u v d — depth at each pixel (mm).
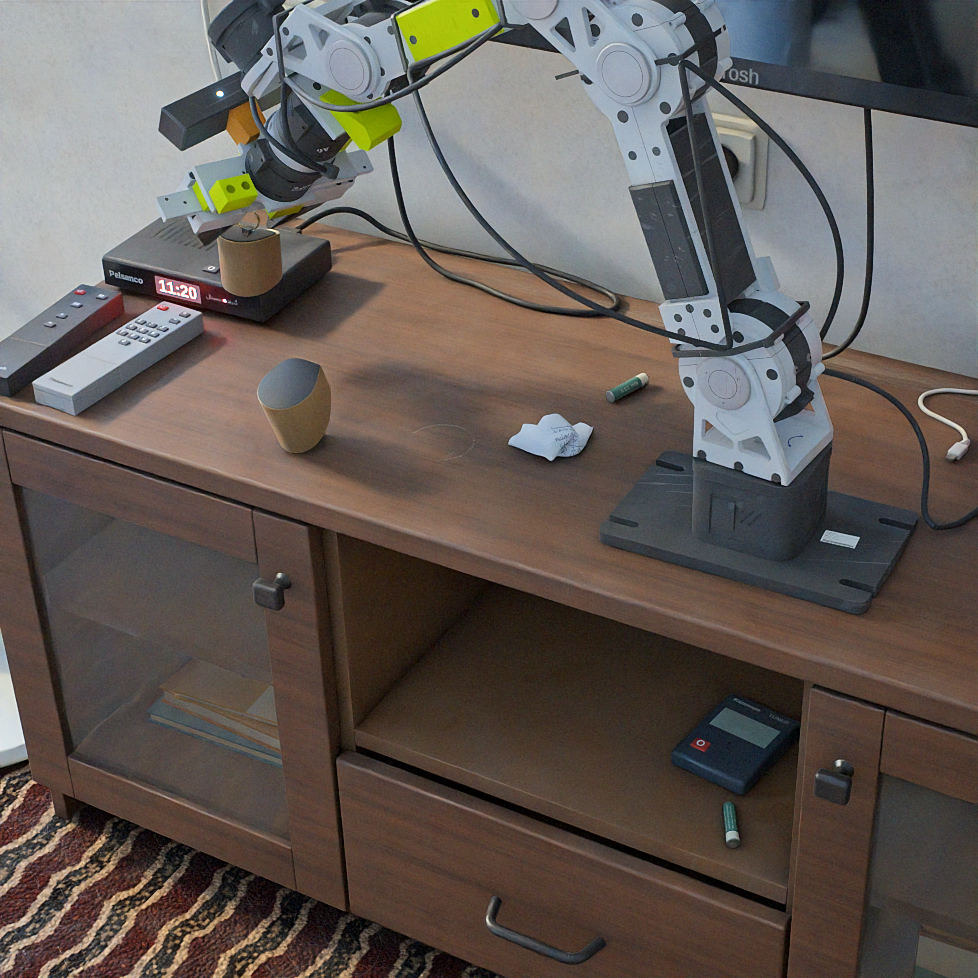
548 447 1534
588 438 1564
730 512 1399
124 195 2083
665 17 1255
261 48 1472
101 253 2148
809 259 1691
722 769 1576
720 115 1660
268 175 1540
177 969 1796
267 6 1466
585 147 1751
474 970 1784
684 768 1598
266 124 1525
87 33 1992
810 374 1370
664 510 1463
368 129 1450
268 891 1876
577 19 1275
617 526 1447
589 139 1744
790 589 1382
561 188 1787
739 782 1564
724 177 1346
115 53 1986
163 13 1926
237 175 1556
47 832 1955
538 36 1589
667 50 1255
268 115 1923
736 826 1530
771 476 1369
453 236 1881
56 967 1802
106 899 1874
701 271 1324
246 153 1568
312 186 1587
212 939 1826
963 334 1650
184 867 1907
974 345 1650
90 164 2086
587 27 1277
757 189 1675
